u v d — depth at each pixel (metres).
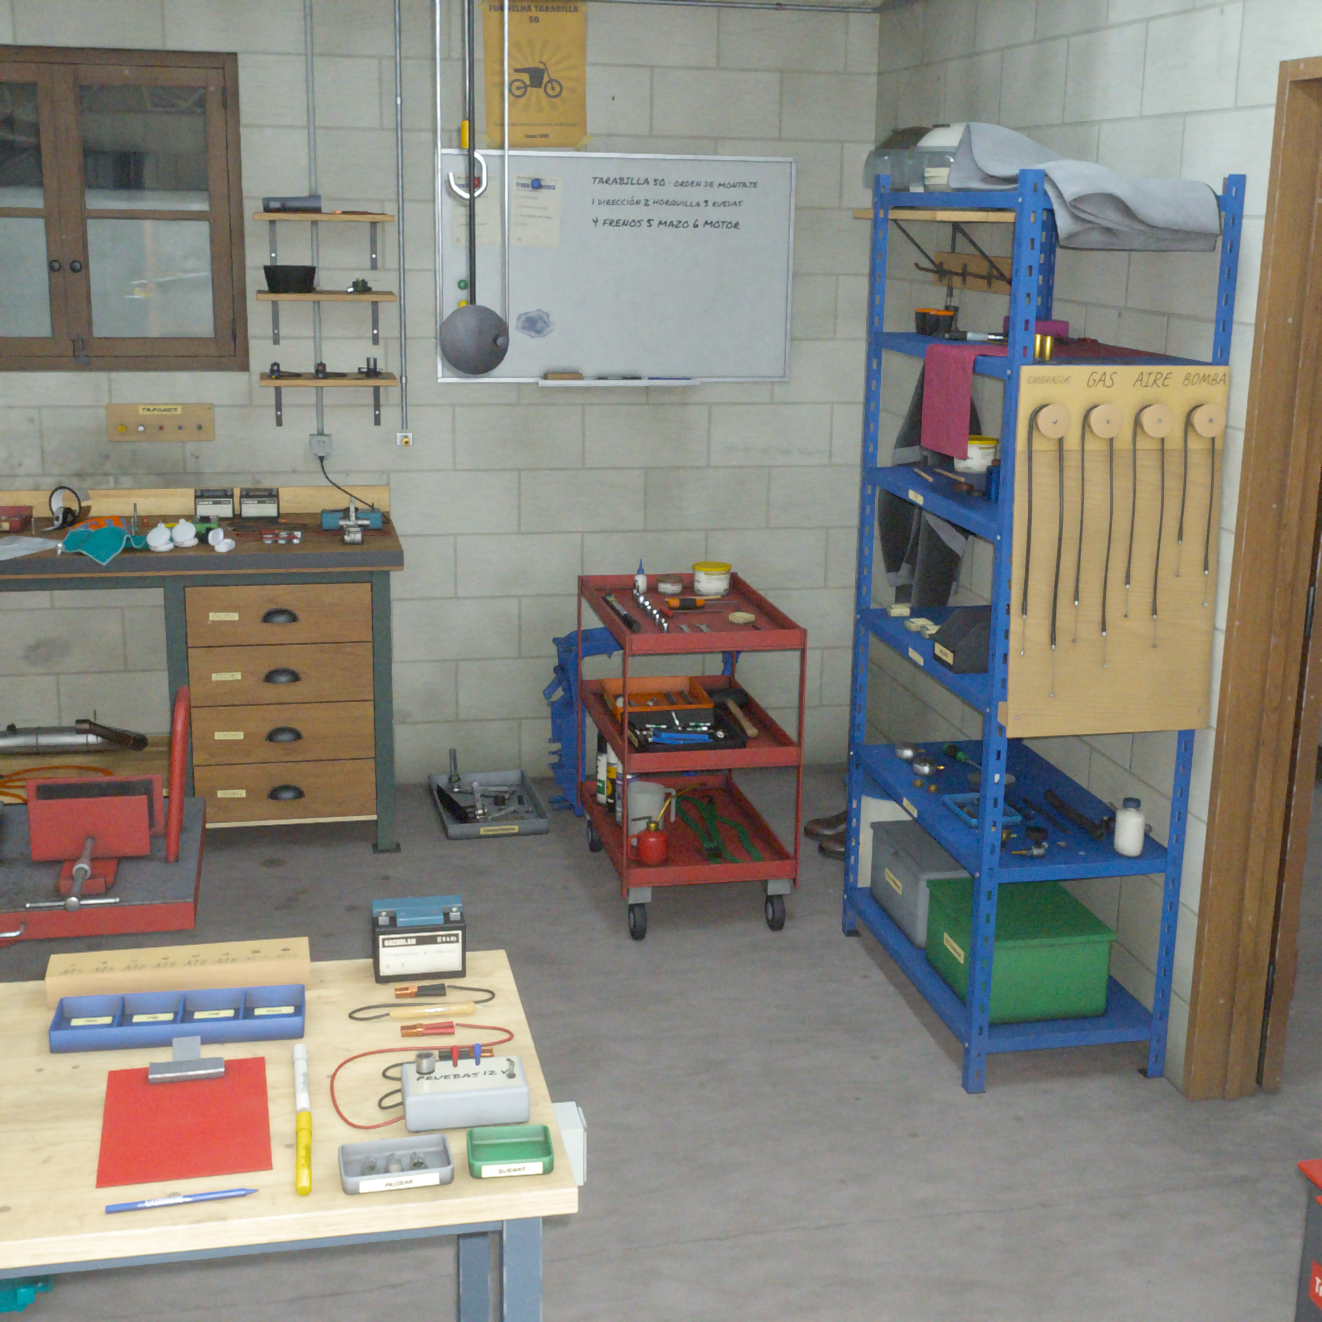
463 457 5.537
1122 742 4.037
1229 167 3.502
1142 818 3.757
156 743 5.452
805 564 5.850
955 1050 4.002
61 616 5.403
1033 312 3.415
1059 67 4.240
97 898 3.188
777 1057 3.953
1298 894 3.718
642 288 5.510
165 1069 1.989
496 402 5.517
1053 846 3.830
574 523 5.659
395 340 5.410
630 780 4.878
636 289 5.507
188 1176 1.792
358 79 5.210
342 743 5.050
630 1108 3.719
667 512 5.713
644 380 5.516
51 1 4.995
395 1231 1.813
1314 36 3.202
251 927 4.603
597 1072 3.870
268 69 5.153
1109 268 4.021
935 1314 3.045
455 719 5.733
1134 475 3.495
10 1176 1.792
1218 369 3.498
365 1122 1.909
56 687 5.451
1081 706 3.570
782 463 5.752
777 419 5.713
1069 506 3.494
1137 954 3.999
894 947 4.251
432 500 5.549
